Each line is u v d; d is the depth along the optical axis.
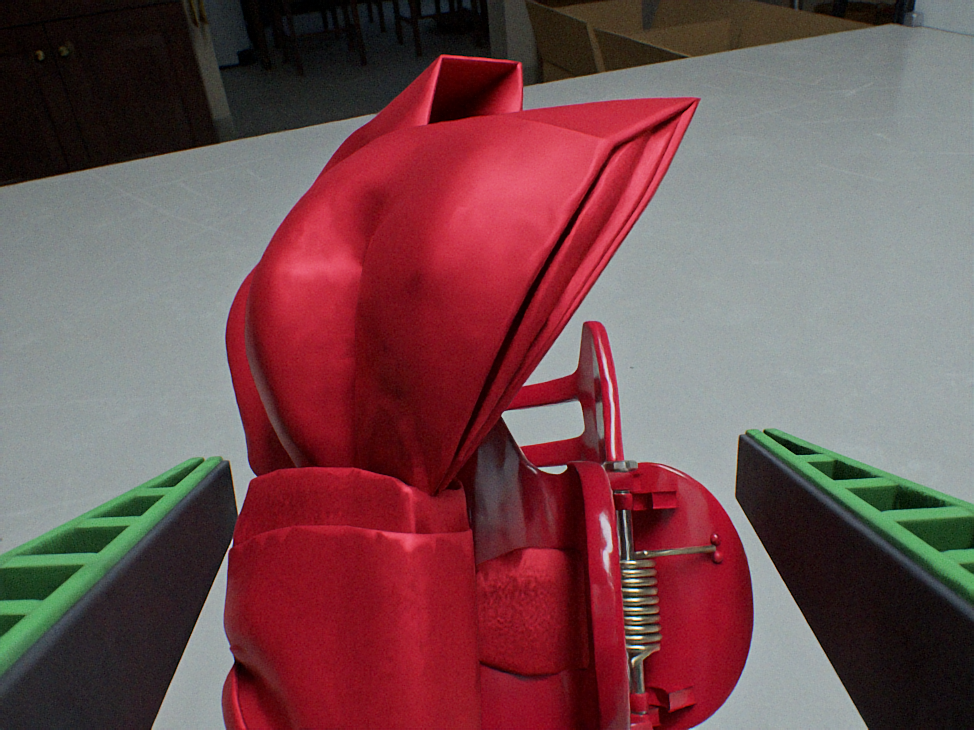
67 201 0.777
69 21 2.494
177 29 2.609
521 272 0.071
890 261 0.529
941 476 0.355
